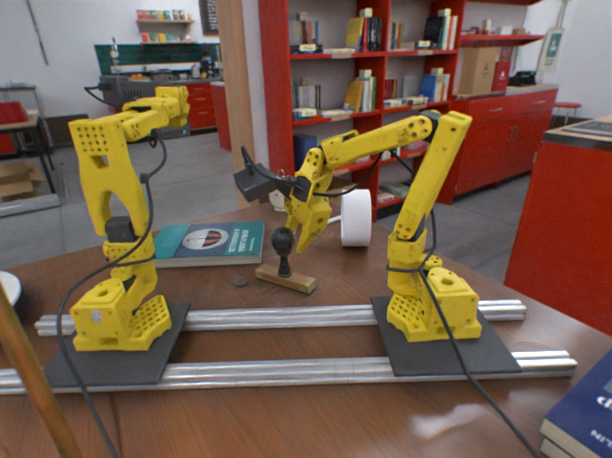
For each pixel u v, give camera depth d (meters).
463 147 2.880
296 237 0.727
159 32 5.961
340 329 0.480
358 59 2.513
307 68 2.362
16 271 0.642
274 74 2.102
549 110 3.427
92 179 0.412
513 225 2.717
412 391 0.389
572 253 1.497
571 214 1.463
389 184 3.096
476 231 2.647
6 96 5.203
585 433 0.301
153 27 5.890
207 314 0.488
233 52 2.104
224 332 0.482
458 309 0.389
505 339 0.454
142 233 0.443
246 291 0.565
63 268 0.646
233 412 0.373
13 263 2.436
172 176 4.146
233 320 0.478
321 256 0.656
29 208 3.266
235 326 0.483
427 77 2.698
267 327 0.484
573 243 1.484
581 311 1.527
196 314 0.488
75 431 0.359
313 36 2.183
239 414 0.370
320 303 0.532
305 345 0.455
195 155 5.020
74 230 2.888
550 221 1.537
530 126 3.338
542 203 1.545
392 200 2.880
